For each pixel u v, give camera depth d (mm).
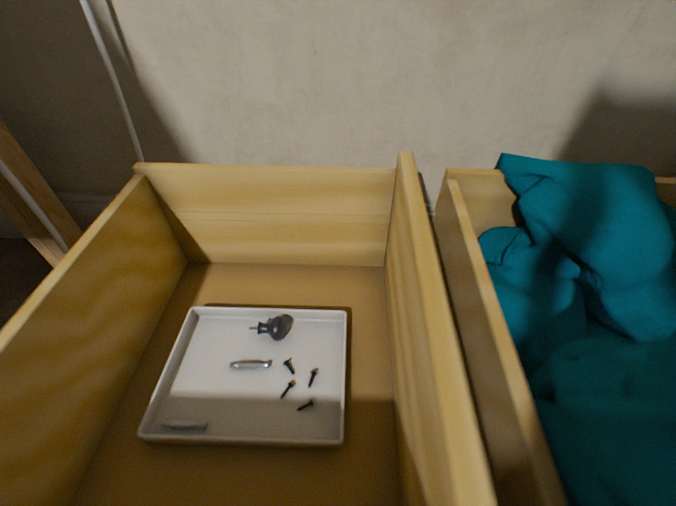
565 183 332
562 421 191
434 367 197
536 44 385
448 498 164
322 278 479
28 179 431
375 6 360
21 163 421
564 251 361
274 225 443
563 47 387
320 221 435
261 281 474
